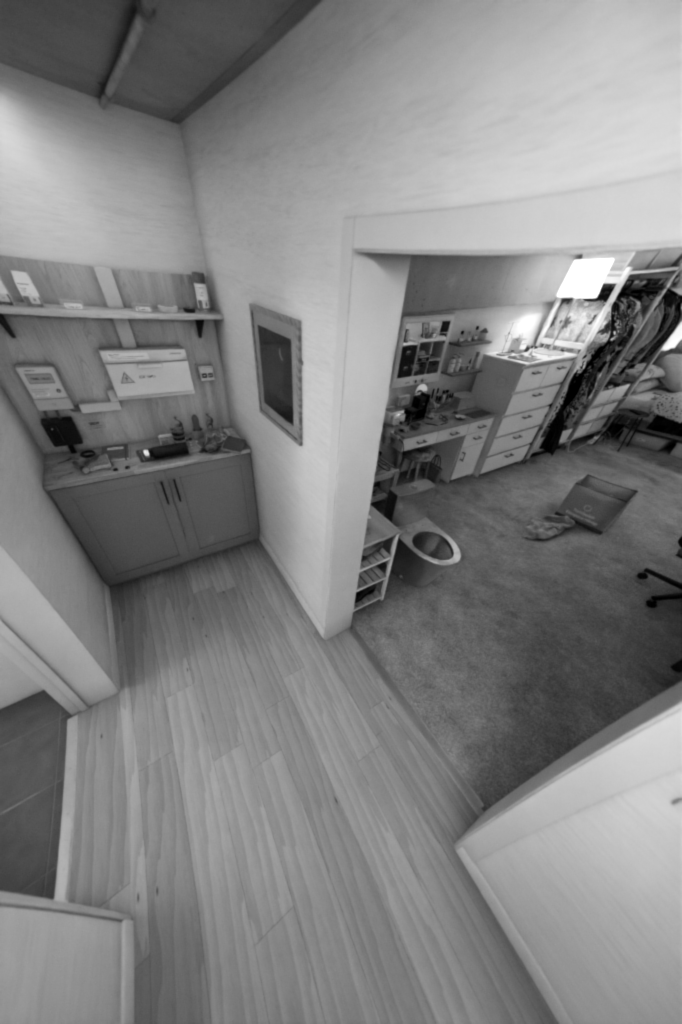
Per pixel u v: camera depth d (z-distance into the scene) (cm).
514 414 356.7
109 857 140.3
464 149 62.9
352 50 77.8
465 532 310.5
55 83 148.0
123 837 144.2
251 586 247.4
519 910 120.2
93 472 193.5
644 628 237.5
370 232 84.5
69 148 155.8
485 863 129.3
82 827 146.6
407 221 75.0
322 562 178.9
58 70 135.9
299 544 202.7
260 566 263.9
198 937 126.8
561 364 343.3
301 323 124.9
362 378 115.0
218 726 174.6
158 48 107.8
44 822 148.0
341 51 80.2
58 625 143.4
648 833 72.7
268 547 269.0
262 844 143.0
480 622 232.5
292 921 129.5
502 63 56.4
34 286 160.6
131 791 154.8
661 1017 86.9
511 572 272.4
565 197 52.5
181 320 202.3
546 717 187.2
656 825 70.7
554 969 114.5
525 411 364.4
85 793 154.4
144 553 234.4
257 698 185.8
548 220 54.6
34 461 184.2
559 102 51.8
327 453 137.4
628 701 197.8
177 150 169.9
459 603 244.5
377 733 175.3
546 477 399.8
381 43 72.0
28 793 154.9
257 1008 118.0
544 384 348.6
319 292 110.0
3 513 126.8
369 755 167.7
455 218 66.2
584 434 464.6
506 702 191.6
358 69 77.5
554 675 206.1
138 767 161.2
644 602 255.7
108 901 132.6
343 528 157.7
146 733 171.6
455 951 127.5
